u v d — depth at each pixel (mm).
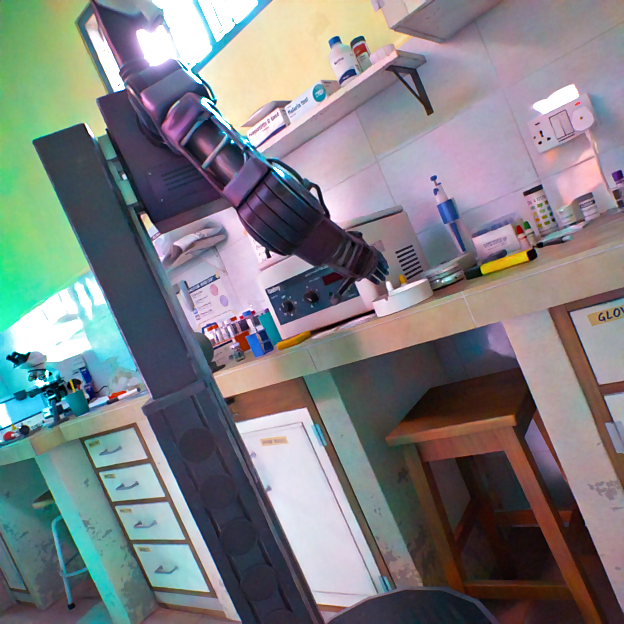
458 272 1139
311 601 1009
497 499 1707
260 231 636
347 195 1714
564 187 1347
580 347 929
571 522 1185
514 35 1310
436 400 1348
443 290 1106
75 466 2128
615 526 989
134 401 1731
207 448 846
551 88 1298
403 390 1489
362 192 1680
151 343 847
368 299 1217
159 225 935
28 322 3261
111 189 840
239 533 853
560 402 979
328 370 1281
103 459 2085
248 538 855
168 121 732
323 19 1594
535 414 1295
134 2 937
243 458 930
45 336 3189
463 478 1460
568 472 1010
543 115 1299
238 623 1853
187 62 2184
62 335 3065
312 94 1499
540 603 1368
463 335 1627
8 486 2732
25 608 2825
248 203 648
